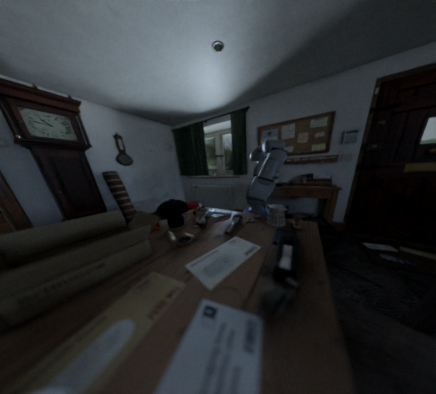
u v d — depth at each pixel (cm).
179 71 115.6
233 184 223.2
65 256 24.2
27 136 110.6
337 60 111.2
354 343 35.7
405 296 82.6
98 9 70.1
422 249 125.2
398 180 131.0
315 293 26.6
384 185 135.5
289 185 160.1
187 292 28.1
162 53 97.5
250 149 191.0
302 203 177.3
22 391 15.9
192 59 103.8
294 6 72.6
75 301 27.2
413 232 136.5
